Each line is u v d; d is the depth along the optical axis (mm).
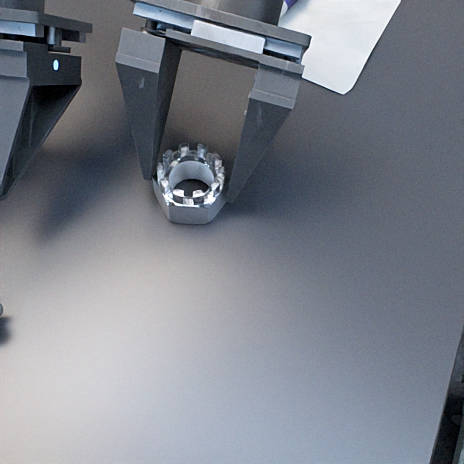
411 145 439
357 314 367
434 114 456
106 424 325
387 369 350
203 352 349
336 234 396
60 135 424
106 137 426
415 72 478
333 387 343
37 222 387
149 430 324
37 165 410
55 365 340
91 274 370
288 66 311
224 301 366
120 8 496
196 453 320
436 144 441
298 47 314
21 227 384
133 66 315
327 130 442
